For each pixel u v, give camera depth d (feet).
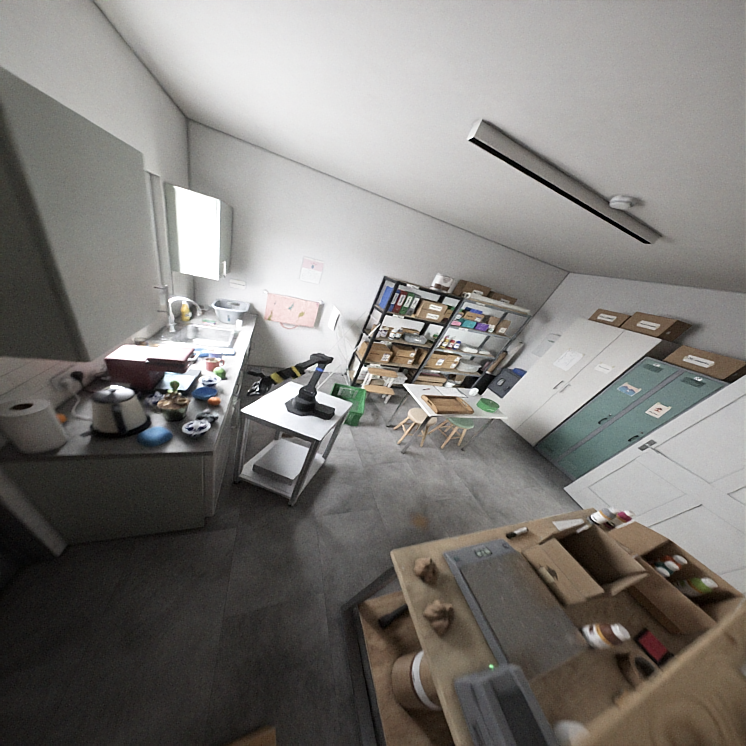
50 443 2.885
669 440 6.727
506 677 1.958
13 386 2.819
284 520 5.382
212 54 3.481
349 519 5.778
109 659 3.226
